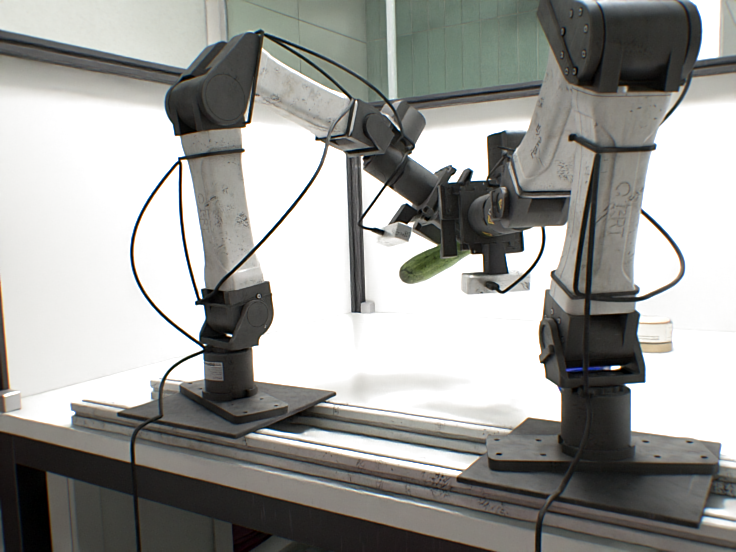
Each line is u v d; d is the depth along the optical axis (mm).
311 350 1379
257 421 795
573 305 610
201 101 789
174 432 832
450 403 972
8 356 1058
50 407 1018
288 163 1634
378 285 1863
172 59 2132
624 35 519
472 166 1688
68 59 1100
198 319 1397
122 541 1505
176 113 834
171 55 2129
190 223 1372
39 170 1095
